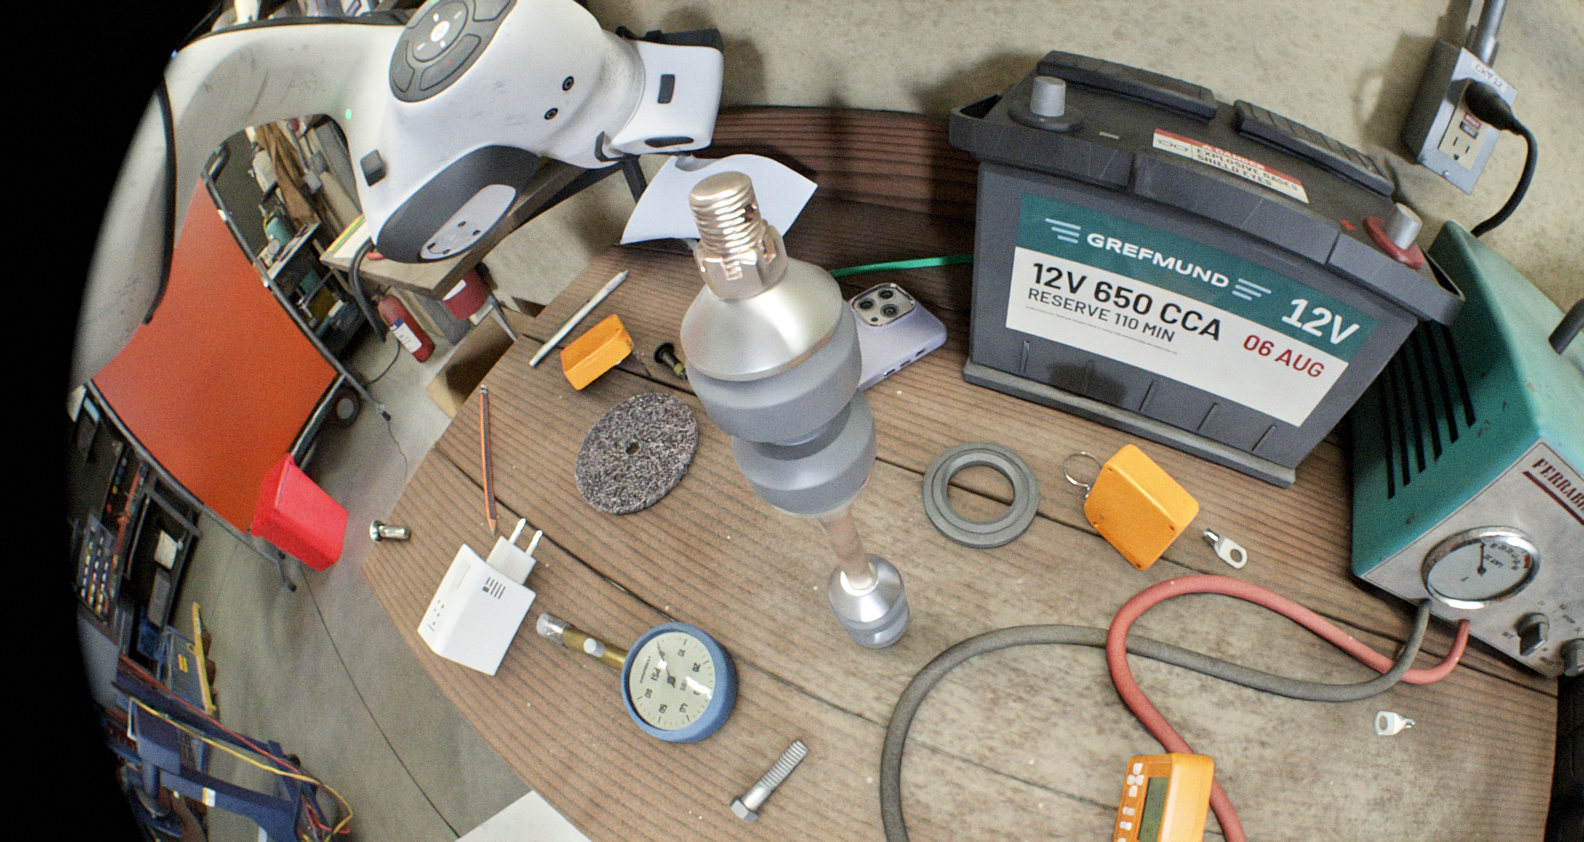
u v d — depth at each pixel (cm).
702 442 35.0
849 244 46.2
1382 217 19.3
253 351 83.6
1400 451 24.5
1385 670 23.9
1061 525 31.2
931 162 43.2
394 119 11.1
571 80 16.7
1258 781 22.5
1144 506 25.4
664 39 26.0
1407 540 21.9
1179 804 17.4
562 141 21.0
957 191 45.0
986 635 26.9
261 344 87.2
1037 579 29.5
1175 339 27.1
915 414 35.6
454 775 91.6
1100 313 27.9
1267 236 18.1
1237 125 22.3
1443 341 21.2
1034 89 20.4
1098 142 20.4
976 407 35.7
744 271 7.2
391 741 92.6
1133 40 29.5
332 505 125.2
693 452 34.2
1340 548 29.3
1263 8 22.2
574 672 26.5
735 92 46.0
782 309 7.9
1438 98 17.2
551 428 36.3
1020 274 28.0
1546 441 12.0
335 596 115.7
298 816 54.6
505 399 38.4
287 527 95.9
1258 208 17.5
